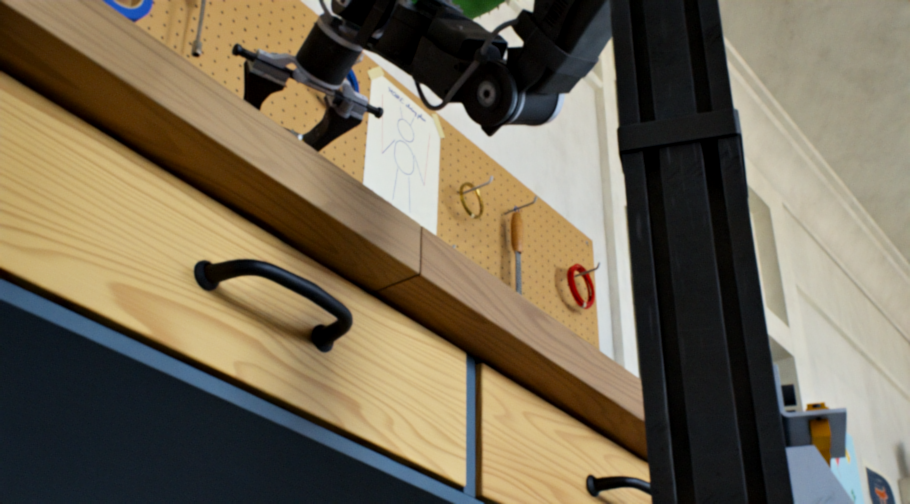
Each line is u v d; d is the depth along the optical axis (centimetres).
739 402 53.0
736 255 55.9
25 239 63.9
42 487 86.6
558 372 101.1
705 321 54.5
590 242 273.8
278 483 85.9
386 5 112.7
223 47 184.4
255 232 79.7
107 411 74.7
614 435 113.2
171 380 70.7
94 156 69.9
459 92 105.4
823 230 445.9
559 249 259.3
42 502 89.4
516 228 237.9
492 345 96.7
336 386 81.6
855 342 438.9
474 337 95.5
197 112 72.0
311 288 75.5
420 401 89.3
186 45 177.3
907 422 471.3
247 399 74.8
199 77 73.2
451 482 89.9
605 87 311.8
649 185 60.3
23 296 63.3
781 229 405.3
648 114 62.7
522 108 103.6
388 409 85.7
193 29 179.8
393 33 111.4
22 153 65.6
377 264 85.5
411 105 226.0
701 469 51.0
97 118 70.7
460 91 105.3
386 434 84.6
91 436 78.2
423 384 90.3
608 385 106.4
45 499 88.8
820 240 445.9
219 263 73.7
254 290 77.8
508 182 249.4
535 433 101.9
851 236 460.5
